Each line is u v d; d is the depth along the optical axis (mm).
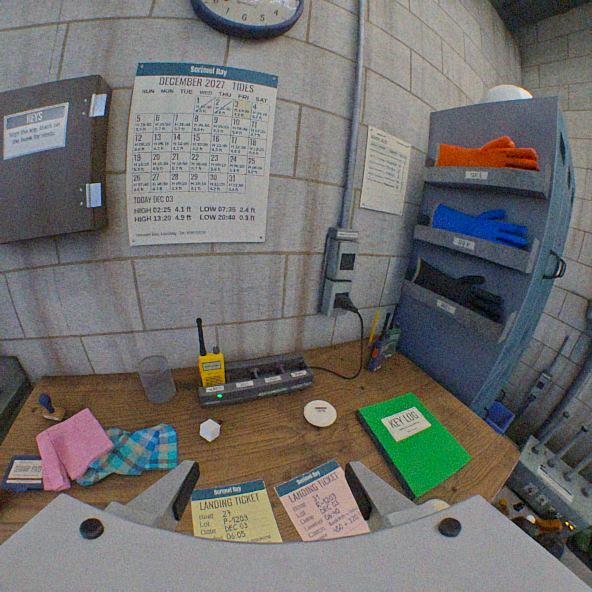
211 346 627
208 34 298
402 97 531
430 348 736
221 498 297
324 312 690
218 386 499
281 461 385
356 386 609
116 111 309
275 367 607
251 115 426
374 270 756
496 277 498
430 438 413
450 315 583
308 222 595
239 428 450
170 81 324
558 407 770
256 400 536
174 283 519
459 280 559
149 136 363
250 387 512
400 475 339
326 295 672
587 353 672
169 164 406
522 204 393
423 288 674
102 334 482
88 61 220
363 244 695
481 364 545
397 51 450
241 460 377
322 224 613
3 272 299
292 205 559
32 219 259
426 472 334
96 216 339
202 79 348
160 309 528
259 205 523
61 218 291
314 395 569
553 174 292
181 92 346
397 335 716
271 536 244
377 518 57
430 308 733
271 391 541
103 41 211
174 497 61
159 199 428
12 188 213
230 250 545
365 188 613
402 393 582
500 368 598
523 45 556
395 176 635
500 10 454
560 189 355
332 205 601
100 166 324
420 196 713
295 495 319
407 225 740
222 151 439
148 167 390
